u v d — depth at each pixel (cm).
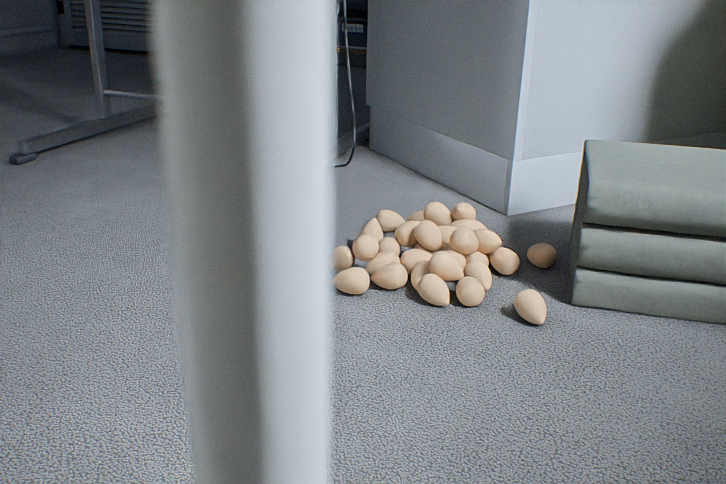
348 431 79.8
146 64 320.0
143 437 78.0
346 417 82.2
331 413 82.8
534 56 135.3
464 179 157.2
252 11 5.7
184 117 6.2
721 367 94.1
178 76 6.1
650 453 77.5
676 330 103.1
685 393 88.3
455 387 88.4
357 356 94.6
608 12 140.4
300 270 6.8
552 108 142.0
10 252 123.5
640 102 153.5
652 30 147.8
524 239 134.6
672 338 100.9
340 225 139.2
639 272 105.3
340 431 79.8
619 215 102.6
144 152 184.8
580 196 117.2
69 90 259.8
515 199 145.6
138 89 264.6
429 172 169.1
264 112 6.1
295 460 7.6
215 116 6.1
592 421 82.5
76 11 351.3
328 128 6.8
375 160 182.7
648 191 101.2
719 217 99.2
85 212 142.7
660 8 146.8
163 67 6.2
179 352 94.5
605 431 80.9
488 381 89.8
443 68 157.3
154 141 195.3
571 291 112.0
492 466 74.9
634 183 102.4
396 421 81.7
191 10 5.7
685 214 100.2
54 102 239.8
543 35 134.6
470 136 152.7
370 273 116.6
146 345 95.9
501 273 118.8
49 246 126.3
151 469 73.3
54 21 358.6
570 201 153.5
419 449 77.2
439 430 80.3
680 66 155.6
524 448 77.8
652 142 159.7
